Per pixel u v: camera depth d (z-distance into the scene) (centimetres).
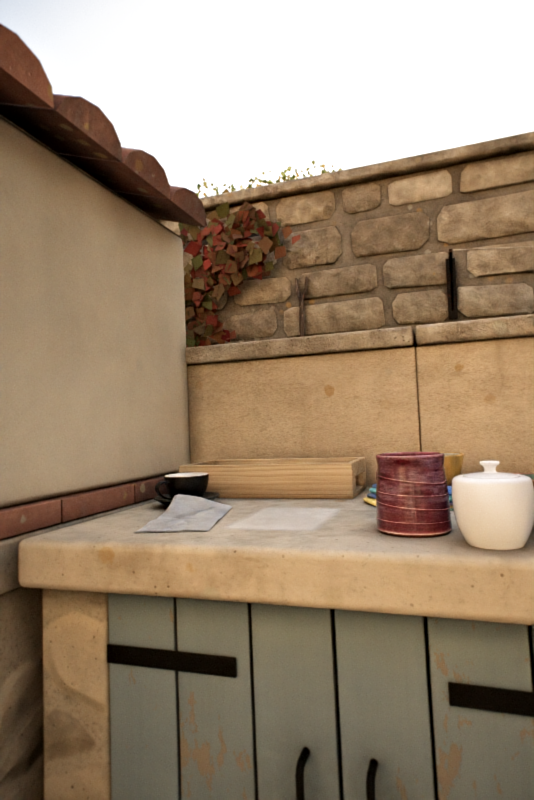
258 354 135.1
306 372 132.4
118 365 112.8
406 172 257.1
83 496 97.2
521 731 60.9
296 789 65.1
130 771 76.8
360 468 116.1
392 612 61.5
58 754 81.1
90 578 74.4
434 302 250.0
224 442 139.0
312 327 269.0
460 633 63.2
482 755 62.1
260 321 278.4
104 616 79.4
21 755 83.7
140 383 120.5
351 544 66.7
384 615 66.0
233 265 273.4
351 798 66.7
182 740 74.4
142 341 122.2
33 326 90.4
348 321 263.2
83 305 103.1
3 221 85.7
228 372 139.2
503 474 62.9
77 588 75.3
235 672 71.8
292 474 110.0
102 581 73.8
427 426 122.7
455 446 120.6
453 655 63.4
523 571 56.9
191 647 74.4
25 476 87.0
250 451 136.6
